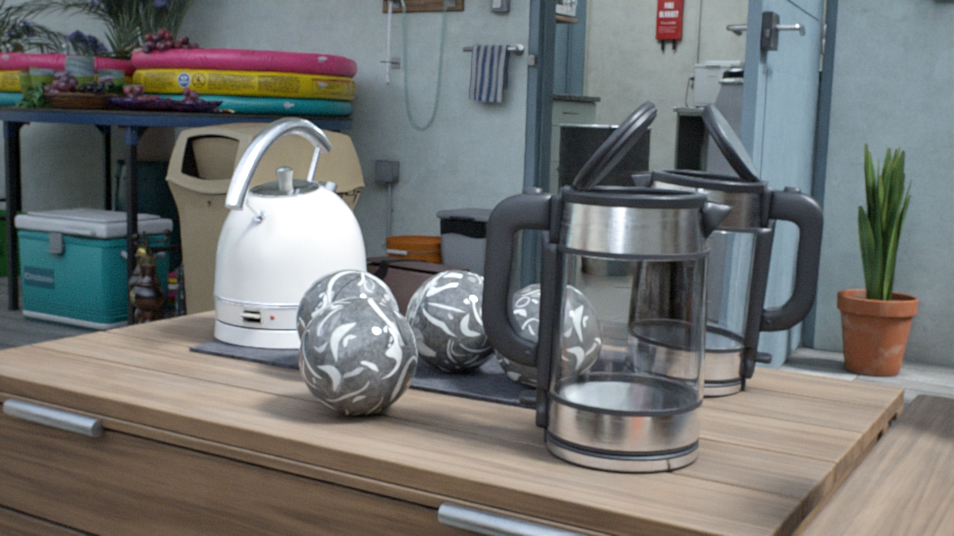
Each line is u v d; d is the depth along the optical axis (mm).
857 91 3619
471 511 765
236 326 1173
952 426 647
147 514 954
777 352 3346
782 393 1047
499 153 4329
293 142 3081
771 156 2954
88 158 5537
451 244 4151
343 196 3213
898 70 3549
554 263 819
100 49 4604
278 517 876
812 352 3711
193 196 3159
